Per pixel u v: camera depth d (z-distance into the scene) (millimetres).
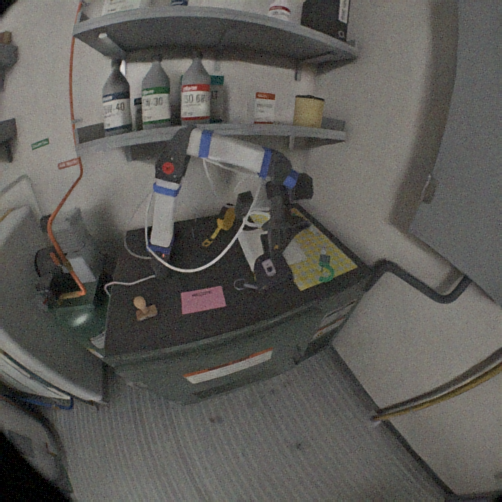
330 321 721
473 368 312
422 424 427
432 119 398
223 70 599
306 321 534
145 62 443
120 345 324
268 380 900
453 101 249
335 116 741
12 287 210
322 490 331
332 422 687
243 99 704
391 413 559
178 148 341
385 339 673
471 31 137
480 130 220
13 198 311
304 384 891
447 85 320
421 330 517
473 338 338
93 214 613
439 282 461
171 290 499
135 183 666
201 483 312
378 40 439
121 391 613
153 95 377
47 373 226
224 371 506
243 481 370
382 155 589
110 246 723
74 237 416
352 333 871
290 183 451
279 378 916
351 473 404
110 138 346
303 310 533
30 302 288
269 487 352
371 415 695
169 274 538
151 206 751
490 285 239
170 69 506
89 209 593
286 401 797
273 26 369
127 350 321
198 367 419
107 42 247
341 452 526
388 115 524
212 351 416
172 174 366
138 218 743
